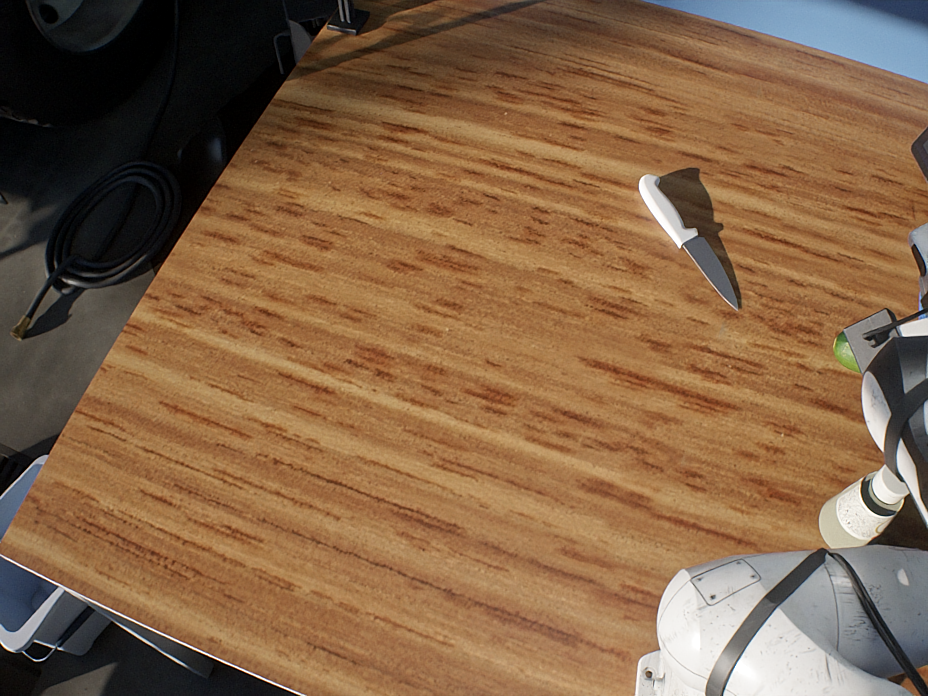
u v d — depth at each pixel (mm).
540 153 1365
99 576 1029
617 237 1284
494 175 1343
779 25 1495
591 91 1436
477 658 987
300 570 1038
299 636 998
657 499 1083
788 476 1097
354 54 1484
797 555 671
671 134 1389
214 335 1201
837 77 1468
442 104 1420
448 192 1326
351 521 1069
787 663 590
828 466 1103
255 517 1071
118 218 2388
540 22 1526
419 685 971
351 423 1135
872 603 620
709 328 1207
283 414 1141
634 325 1209
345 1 1471
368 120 1402
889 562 652
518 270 1254
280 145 1377
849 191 1335
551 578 1034
